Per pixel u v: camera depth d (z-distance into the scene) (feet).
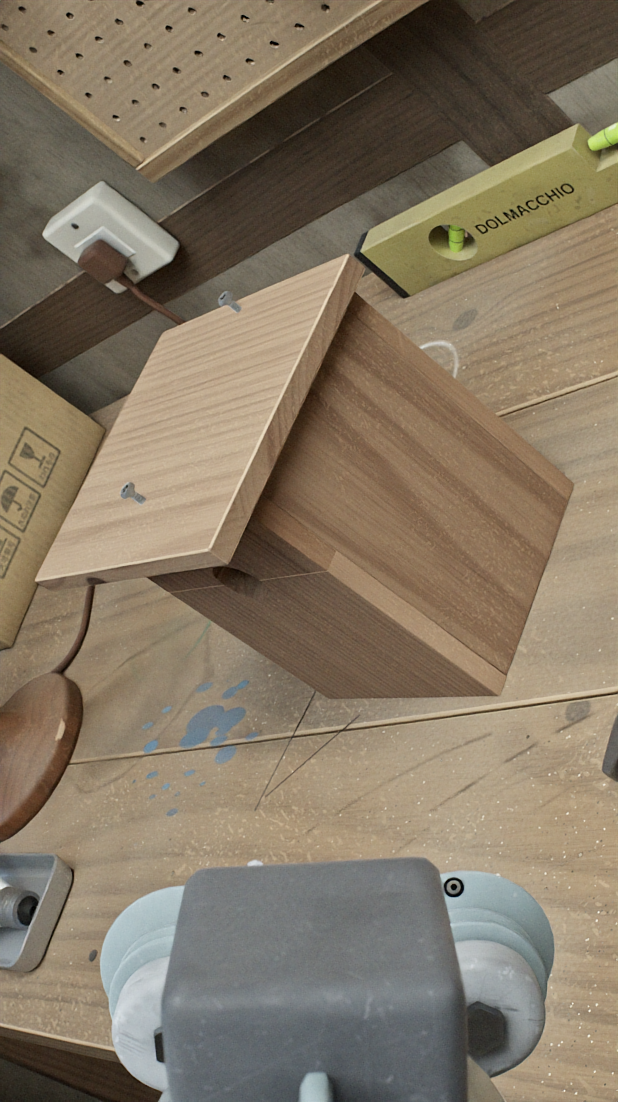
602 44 2.607
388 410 2.098
